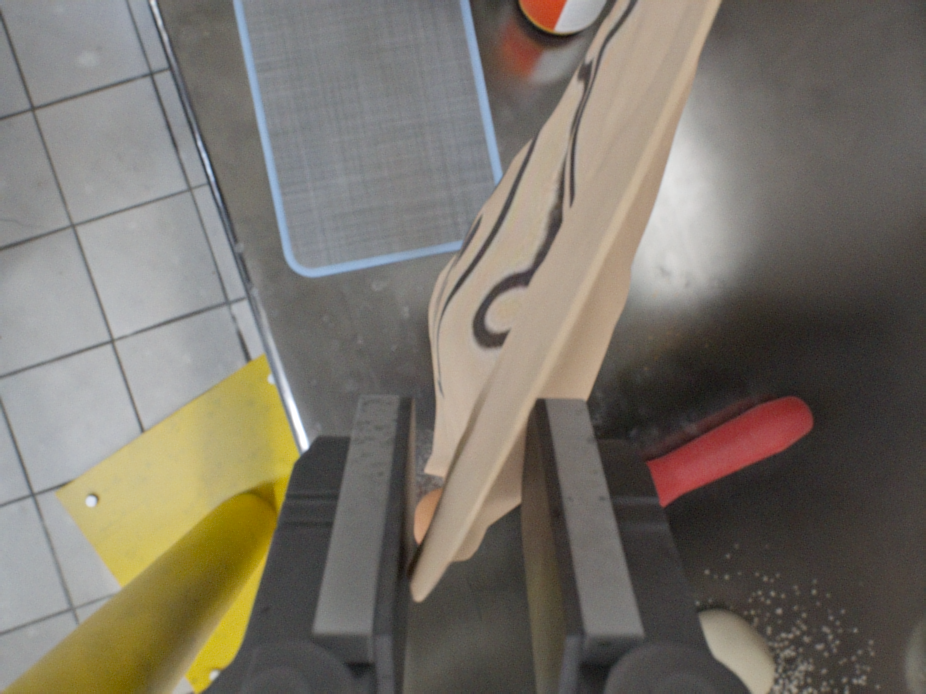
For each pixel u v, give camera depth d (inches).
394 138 18.39
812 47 19.40
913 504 19.71
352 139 18.31
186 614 32.47
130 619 29.30
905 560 19.71
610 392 19.05
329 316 18.48
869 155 19.54
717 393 19.27
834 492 19.54
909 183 19.63
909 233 19.64
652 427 19.14
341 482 3.25
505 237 5.28
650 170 5.14
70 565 52.26
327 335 18.48
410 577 2.79
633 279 19.07
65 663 25.08
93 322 52.25
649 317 19.11
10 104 51.70
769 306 19.36
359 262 18.35
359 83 18.31
